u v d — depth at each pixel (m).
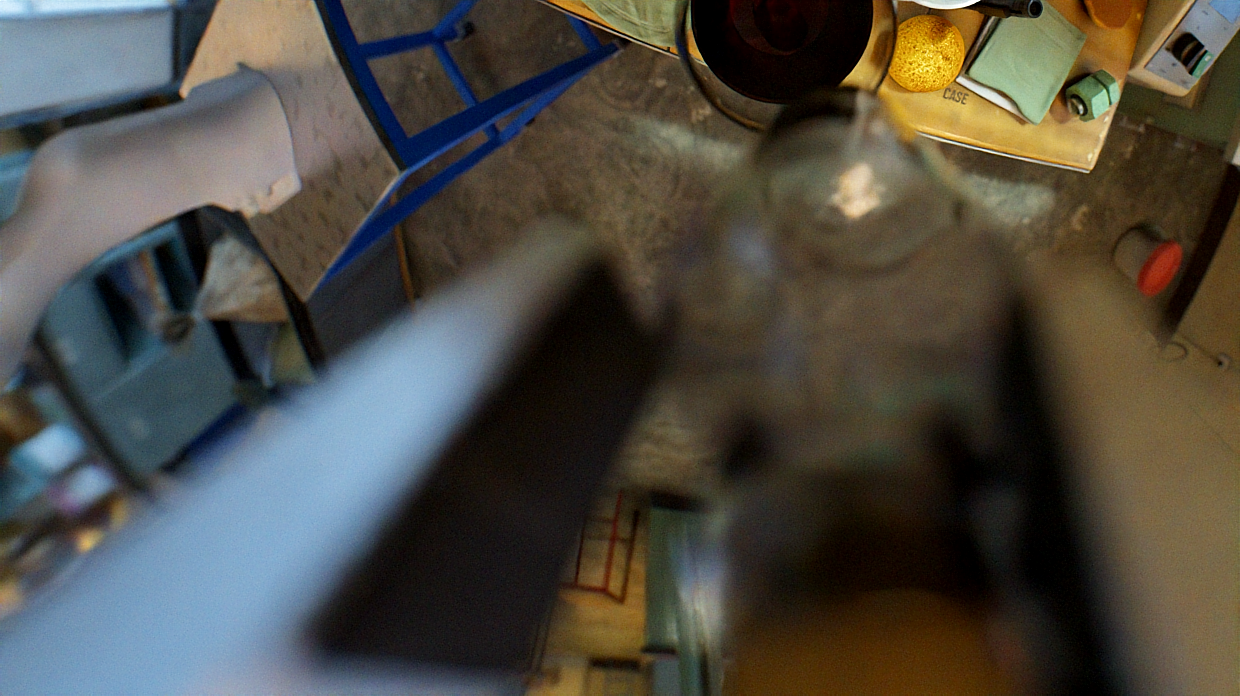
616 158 1.052
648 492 0.996
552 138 0.975
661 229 1.103
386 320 0.439
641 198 1.081
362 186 0.182
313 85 0.155
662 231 1.104
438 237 0.774
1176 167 1.991
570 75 0.674
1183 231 2.111
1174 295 2.158
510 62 0.921
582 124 1.012
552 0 0.269
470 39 0.864
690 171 1.137
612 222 1.044
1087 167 0.473
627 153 1.065
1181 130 0.873
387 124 0.220
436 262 0.757
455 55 0.841
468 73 0.861
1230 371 1.521
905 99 0.381
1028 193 1.596
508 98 0.459
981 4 0.337
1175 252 1.702
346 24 0.201
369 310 0.380
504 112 0.435
